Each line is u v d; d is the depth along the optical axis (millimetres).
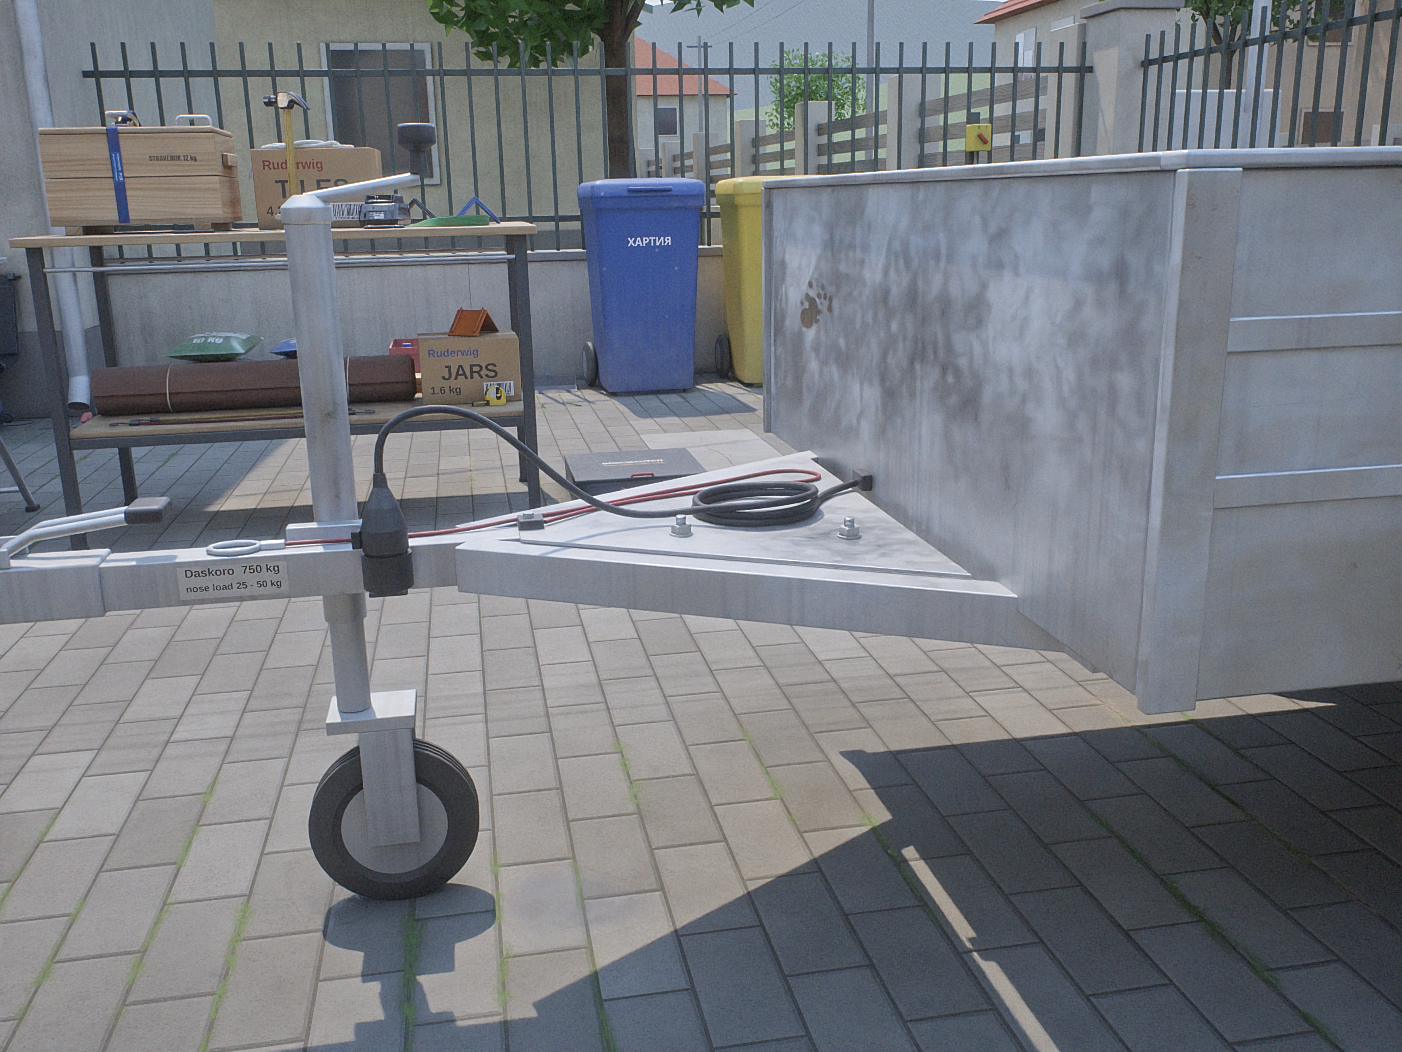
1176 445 848
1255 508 888
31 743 1982
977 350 1173
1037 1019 1270
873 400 1483
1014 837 1628
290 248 1309
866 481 1497
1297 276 849
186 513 3452
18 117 4810
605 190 5009
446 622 2509
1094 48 6015
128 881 1569
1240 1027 1251
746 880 1540
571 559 1274
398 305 5627
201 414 3232
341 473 1372
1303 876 1521
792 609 1202
